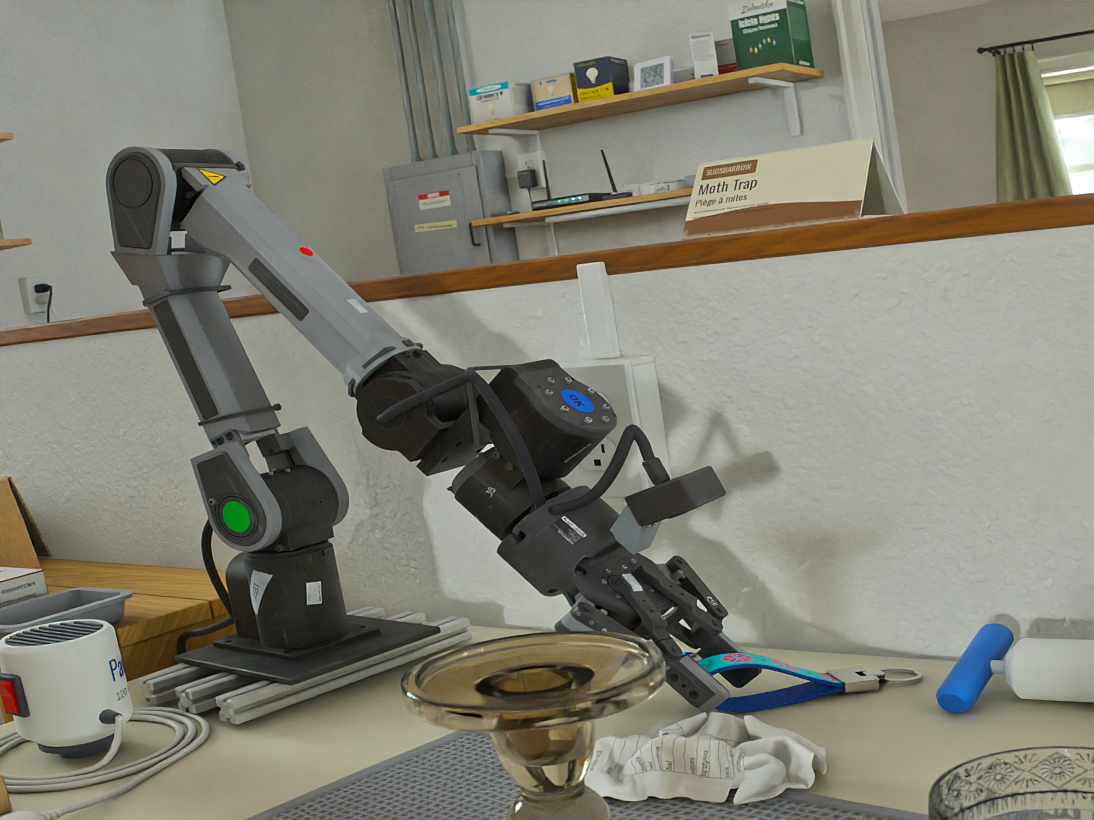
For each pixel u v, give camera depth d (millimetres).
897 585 856
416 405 808
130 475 1301
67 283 3601
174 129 3917
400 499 1094
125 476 1306
